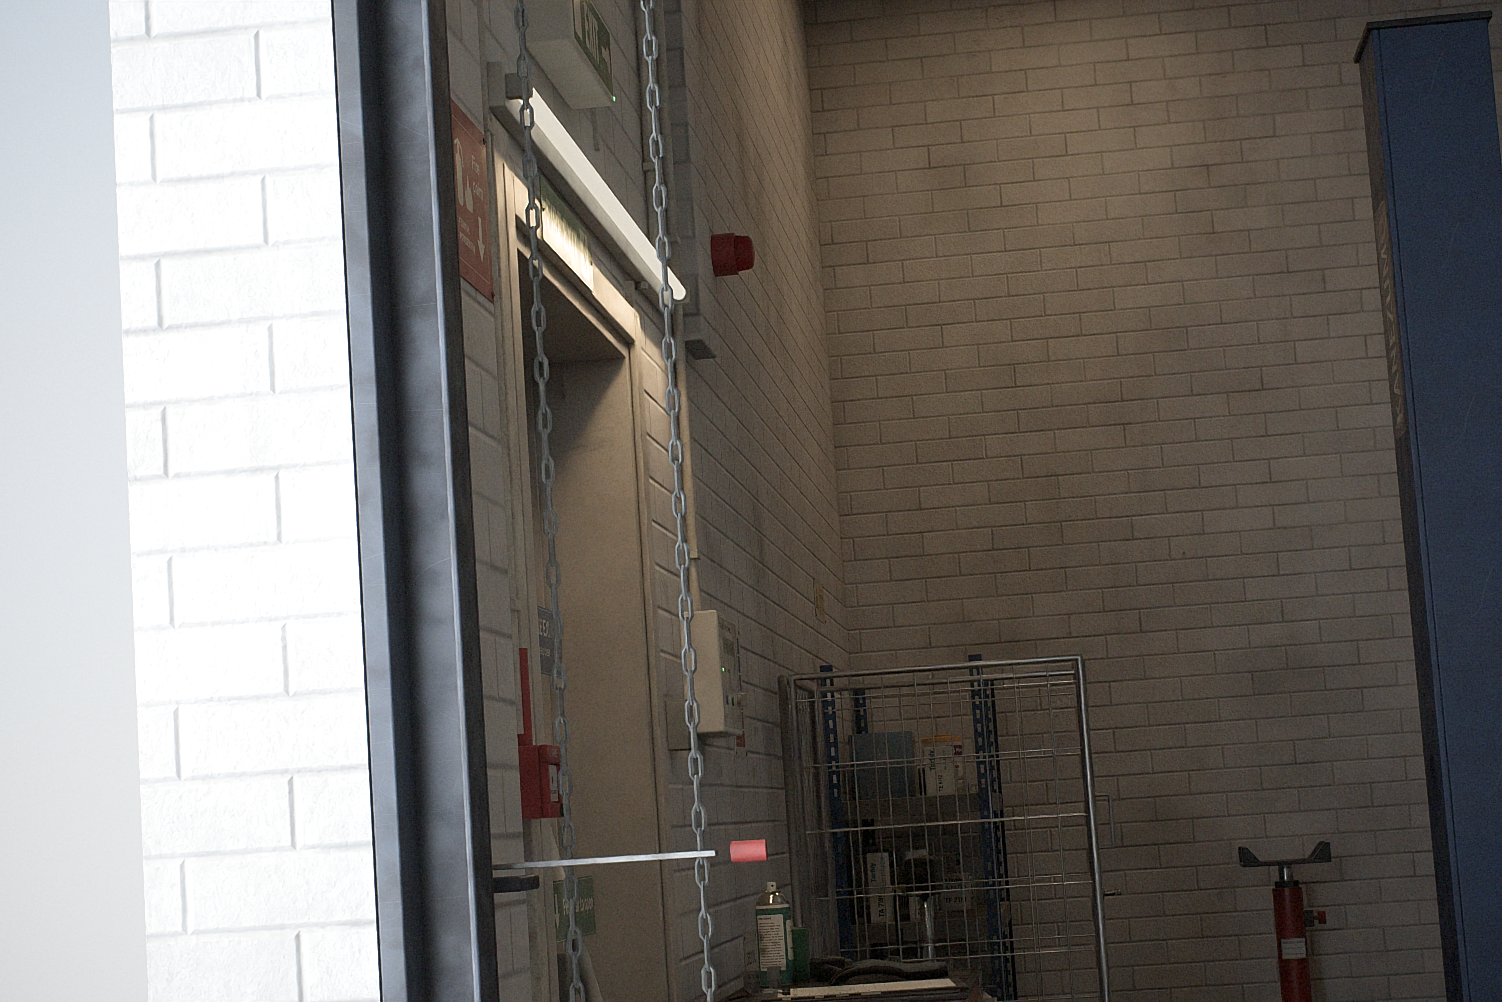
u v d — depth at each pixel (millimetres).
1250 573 8733
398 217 2797
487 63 3529
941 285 8950
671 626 4830
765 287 7026
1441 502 5648
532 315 2865
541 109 3634
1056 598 8797
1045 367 8881
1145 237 8888
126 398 2732
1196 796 8678
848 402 8944
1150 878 8667
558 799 3358
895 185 9004
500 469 3145
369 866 2652
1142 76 8946
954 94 9013
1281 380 8787
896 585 8862
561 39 3812
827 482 8525
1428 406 5672
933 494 8879
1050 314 8898
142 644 2703
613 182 4558
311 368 2713
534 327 2863
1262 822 8645
